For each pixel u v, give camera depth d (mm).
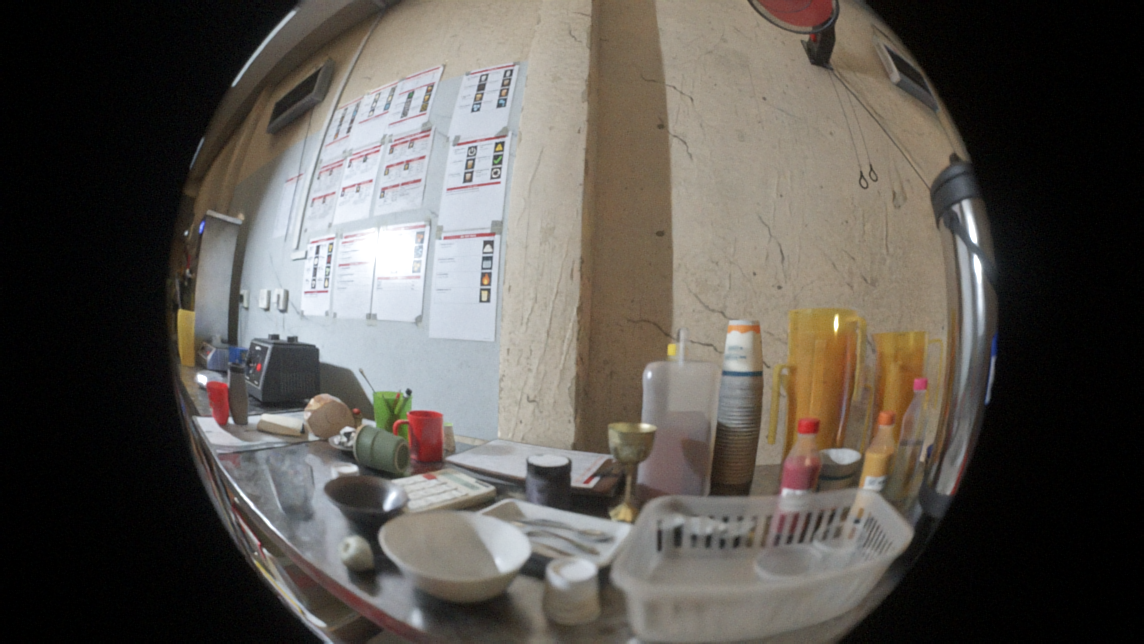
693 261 962
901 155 817
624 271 997
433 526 365
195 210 2222
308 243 1276
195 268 1023
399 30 1323
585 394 960
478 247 1084
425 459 716
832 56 886
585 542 445
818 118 901
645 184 1003
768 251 921
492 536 371
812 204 898
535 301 914
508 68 1129
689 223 971
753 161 943
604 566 357
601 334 997
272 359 866
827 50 803
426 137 1170
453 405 1067
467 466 664
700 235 963
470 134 1130
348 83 1357
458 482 591
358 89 1323
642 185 1004
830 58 888
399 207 1165
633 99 1030
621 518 520
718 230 953
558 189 925
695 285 957
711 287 947
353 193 1230
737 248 940
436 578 240
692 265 962
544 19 993
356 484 432
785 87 929
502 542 363
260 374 833
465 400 1060
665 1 1037
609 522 472
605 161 1031
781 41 935
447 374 1078
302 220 1297
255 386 819
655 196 995
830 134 890
